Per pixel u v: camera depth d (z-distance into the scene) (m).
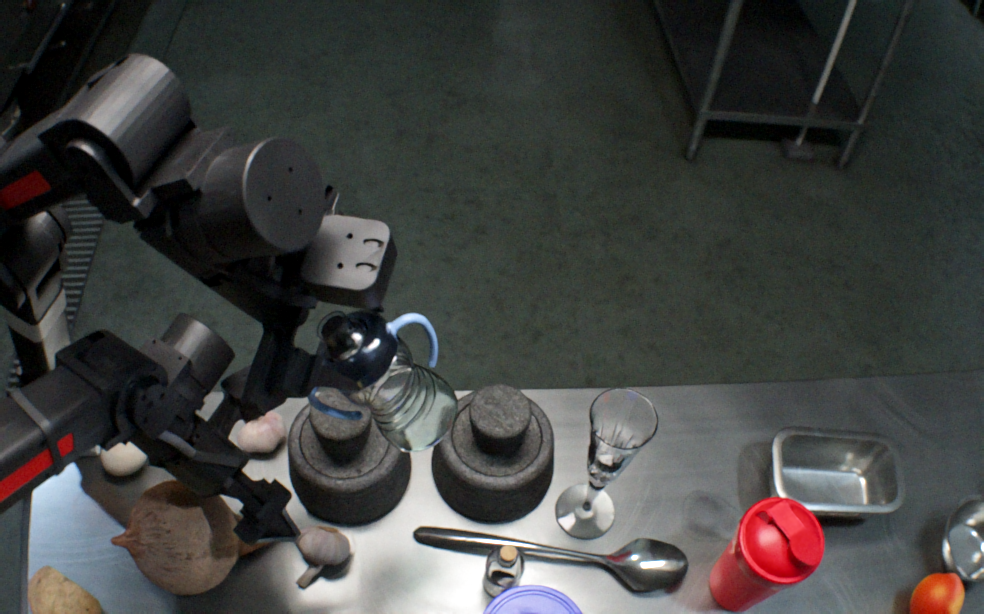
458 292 2.220
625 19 3.118
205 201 0.413
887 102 2.983
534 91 2.776
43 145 0.421
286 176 0.423
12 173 0.455
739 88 2.541
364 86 2.729
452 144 2.577
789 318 2.257
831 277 2.368
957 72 3.246
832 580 0.855
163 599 0.784
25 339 0.667
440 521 0.874
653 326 2.202
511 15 3.064
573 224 2.406
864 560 0.871
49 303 0.645
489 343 2.127
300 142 2.537
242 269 0.476
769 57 2.678
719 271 2.342
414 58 2.845
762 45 2.722
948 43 3.411
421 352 2.094
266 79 2.725
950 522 0.853
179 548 0.714
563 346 2.140
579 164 2.567
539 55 2.911
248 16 2.966
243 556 0.827
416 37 2.927
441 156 2.540
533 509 0.891
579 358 2.120
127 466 0.841
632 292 2.268
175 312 2.105
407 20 2.994
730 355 2.163
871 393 1.018
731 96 2.508
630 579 0.840
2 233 0.561
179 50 2.815
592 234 2.388
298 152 0.432
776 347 2.191
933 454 0.964
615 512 0.896
